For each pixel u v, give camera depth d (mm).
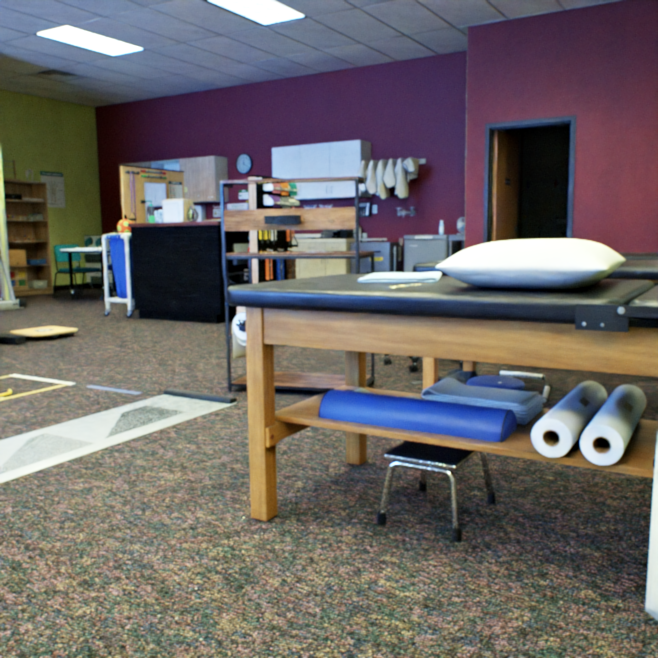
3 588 1828
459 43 8709
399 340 1915
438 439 1986
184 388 4217
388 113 9734
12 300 5962
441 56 9249
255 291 2097
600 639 1567
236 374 4626
